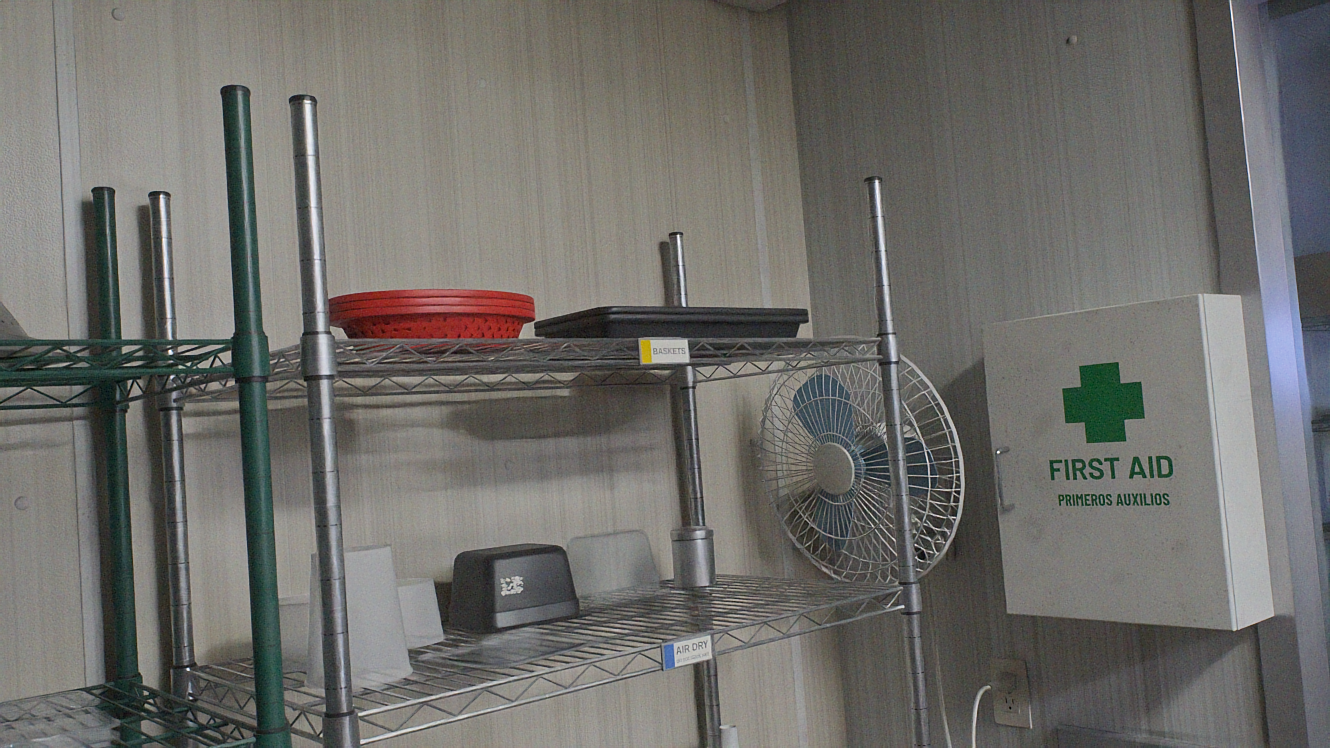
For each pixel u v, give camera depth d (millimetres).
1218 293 1683
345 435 1619
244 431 1045
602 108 1982
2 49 1379
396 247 1699
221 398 1474
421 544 1681
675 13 2117
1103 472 1677
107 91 1453
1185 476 1586
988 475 1984
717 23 2187
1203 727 1713
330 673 1074
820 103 2255
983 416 1989
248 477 1041
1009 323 1790
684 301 2002
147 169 1476
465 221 1780
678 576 1821
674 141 2086
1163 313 1605
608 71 1998
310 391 1090
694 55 2139
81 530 1385
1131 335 1641
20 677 1331
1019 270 1930
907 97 2096
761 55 2260
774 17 2295
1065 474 1723
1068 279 1863
